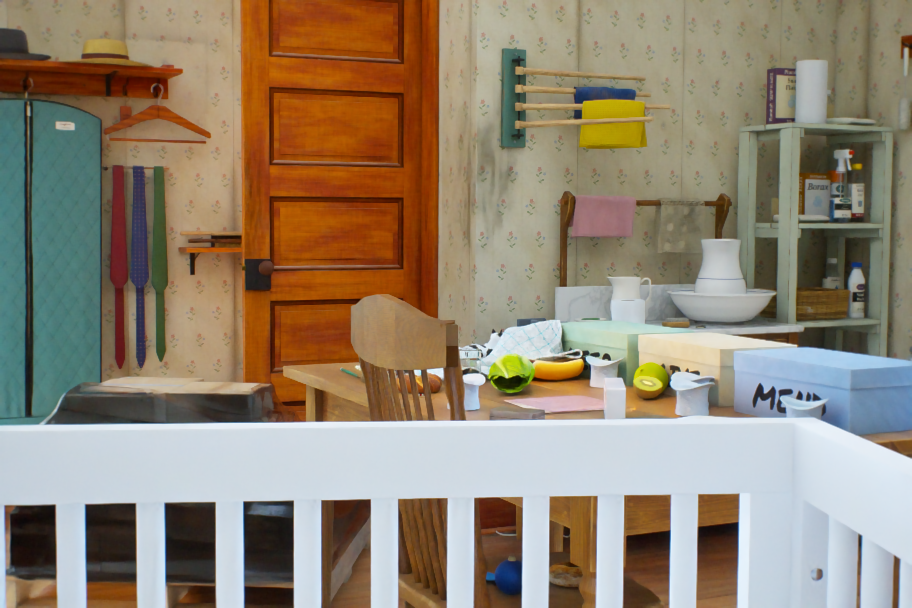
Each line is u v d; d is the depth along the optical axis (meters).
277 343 4.612
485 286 4.446
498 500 4.501
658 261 4.757
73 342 5.102
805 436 1.229
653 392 2.550
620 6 4.613
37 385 5.050
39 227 5.016
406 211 4.770
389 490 1.227
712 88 4.814
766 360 2.330
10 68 4.976
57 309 5.068
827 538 1.242
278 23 4.537
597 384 2.739
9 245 4.971
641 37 4.661
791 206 4.552
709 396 2.501
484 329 4.455
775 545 1.267
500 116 4.429
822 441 1.187
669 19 4.709
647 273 4.739
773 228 4.694
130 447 1.200
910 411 2.213
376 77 4.688
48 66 4.900
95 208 5.112
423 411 2.398
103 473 1.200
